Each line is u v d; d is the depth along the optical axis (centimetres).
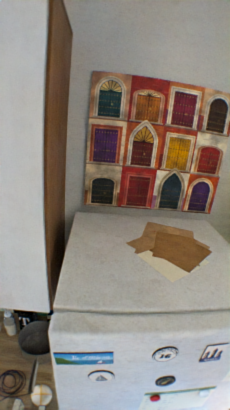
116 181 85.9
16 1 35.1
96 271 52.5
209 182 87.6
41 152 48.4
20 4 35.4
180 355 40.0
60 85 56.3
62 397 46.5
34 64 40.3
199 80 72.5
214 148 81.7
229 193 92.1
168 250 63.2
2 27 36.8
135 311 42.4
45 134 48.5
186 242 68.8
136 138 79.3
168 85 71.5
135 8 61.8
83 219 78.8
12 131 45.9
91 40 65.8
